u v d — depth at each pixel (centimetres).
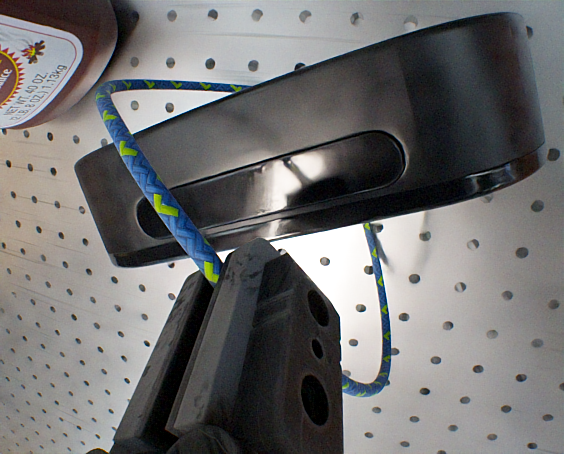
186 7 17.8
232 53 17.9
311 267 20.2
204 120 10.2
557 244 16.0
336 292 20.2
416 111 8.5
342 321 20.7
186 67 18.8
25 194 25.5
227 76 18.3
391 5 15.1
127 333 26.6
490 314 18.0
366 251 19.0
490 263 17.2
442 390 20.1
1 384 36.1
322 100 9.0
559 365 17.6
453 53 8.0
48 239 26.2
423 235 18.7
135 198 11.7
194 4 17.6
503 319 17.8
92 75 18.6
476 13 14.2
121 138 7.2
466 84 8.2
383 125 8.8
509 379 18.7
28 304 29.6
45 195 24.9
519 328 17.7
